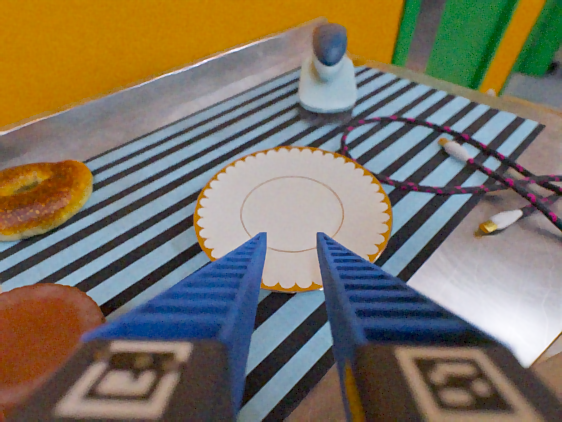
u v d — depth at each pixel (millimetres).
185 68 402
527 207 256
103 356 64
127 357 65
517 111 375
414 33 808
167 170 318
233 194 270
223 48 447
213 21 417
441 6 829
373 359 64
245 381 180
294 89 431
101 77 361
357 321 78
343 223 244
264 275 209
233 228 244
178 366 62
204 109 403
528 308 206
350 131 346
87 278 233
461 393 55
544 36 2232
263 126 369
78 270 238
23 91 319
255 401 173
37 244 257
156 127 384
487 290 216
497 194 280
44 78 326
